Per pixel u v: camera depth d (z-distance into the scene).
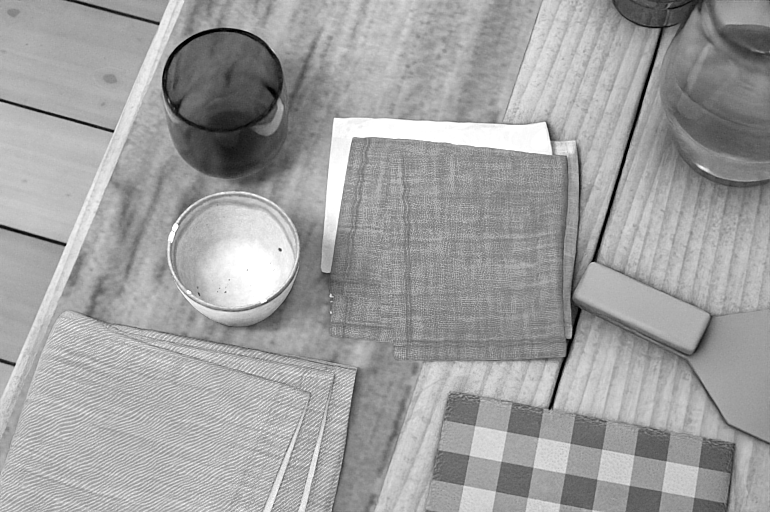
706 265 1.279
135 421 1.224
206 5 1.365
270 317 1.265
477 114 1.327
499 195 1.287
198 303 1.208
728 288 1.272
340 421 1.228
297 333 1.260
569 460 1.220
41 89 2.256
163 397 1.230
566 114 1.328
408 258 1.268
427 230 1.276
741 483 1.216
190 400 1.229
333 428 1.226
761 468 1.220
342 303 1.265
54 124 2.236
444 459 1.221
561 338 1.248
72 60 2.272
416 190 1.288
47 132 2.232
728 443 1.224
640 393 1.242
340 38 1.353
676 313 1.248
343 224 1.286
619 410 1.237
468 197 1.286
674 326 1.244
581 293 1.254
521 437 1.226
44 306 1.269
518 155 1.302
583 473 1.216
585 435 1.227
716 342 1.252
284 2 1.366
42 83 2.259
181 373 1.235
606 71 1.342
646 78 1.341
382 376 1.247
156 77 1.341
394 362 1.251
